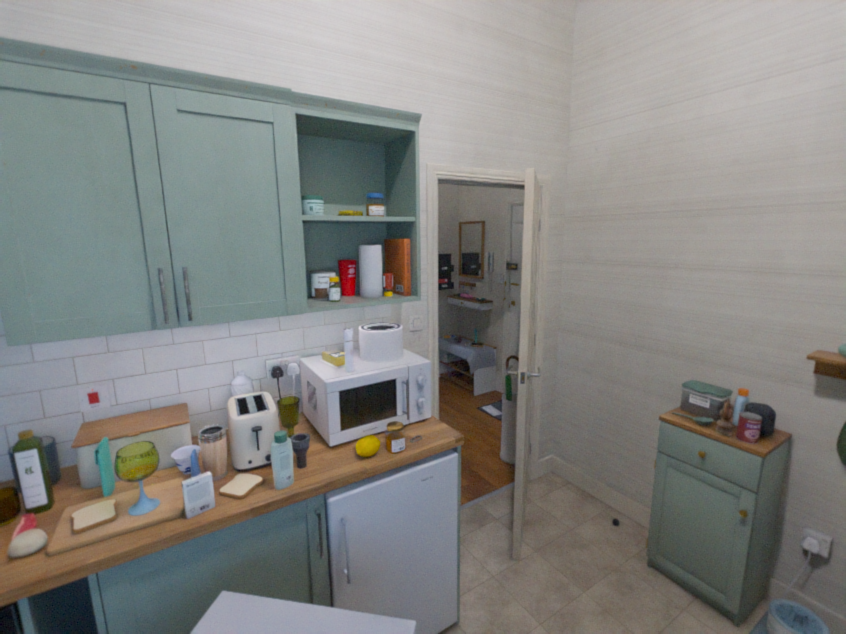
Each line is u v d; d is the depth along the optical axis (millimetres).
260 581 1279
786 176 1685
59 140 1078
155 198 1201
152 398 1545
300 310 1482
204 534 1140
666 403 2206
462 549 2220
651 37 2071
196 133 1238
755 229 1792
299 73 1658
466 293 4808
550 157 2488
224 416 1693
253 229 1364
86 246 1140
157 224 1213
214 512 1180
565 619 1808
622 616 1819
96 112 1109
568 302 2681
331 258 1826
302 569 1352
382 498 1452
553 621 1799
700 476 1803
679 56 1973
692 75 1935
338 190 1796
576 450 2756
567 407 2782
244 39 1537
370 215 1711
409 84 1922
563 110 2488
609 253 2396
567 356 2735
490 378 4446
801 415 1727
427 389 1720
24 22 1227
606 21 2261
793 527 1791
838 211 1567
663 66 2038
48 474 1207
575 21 2421
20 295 1077
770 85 1697
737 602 1731
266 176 1361
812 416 1697
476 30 2074
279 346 1771
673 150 2041
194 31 1452
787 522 1808
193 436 1636
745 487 1660
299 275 1461
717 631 1745
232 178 1308
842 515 1650
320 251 1794
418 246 1731
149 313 1236
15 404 1339
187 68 1457
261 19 1557
